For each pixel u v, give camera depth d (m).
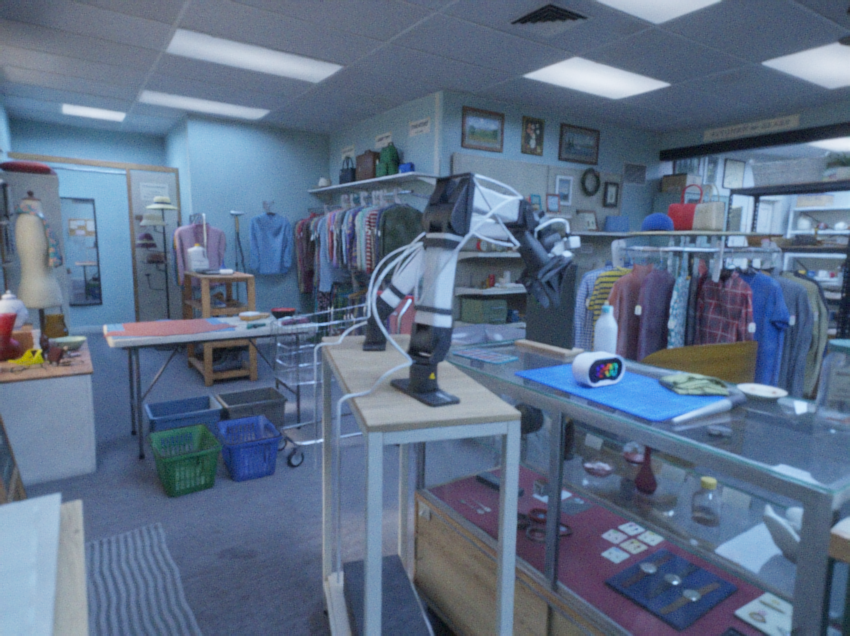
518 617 1.451
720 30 3.421
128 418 3.909
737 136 5.882
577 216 5.519
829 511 0.832
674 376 1.367
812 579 0.858
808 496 0.853
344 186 5.948
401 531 1.943
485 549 1.547
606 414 1.160
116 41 3.825
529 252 1.327
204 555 2.252
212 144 6.107
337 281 6.155
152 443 2.848
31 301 3.718
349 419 3.950
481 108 5.035
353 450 3.373
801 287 2.774
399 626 1.507
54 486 2.857
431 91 4.835
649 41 3.601
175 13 3.311
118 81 4.811
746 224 7.849
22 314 3.294
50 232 3.755
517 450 1.042
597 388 1.345
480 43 3.661
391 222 4.782
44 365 3.058
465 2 3.054
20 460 2.830
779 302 2.708
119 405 4.203
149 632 1.817
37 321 4.653
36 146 6.659
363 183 5.589
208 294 4.655
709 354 1.826
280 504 2.680
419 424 0.976
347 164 6.189
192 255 5.169
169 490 2.725
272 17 3.324
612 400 1.245
